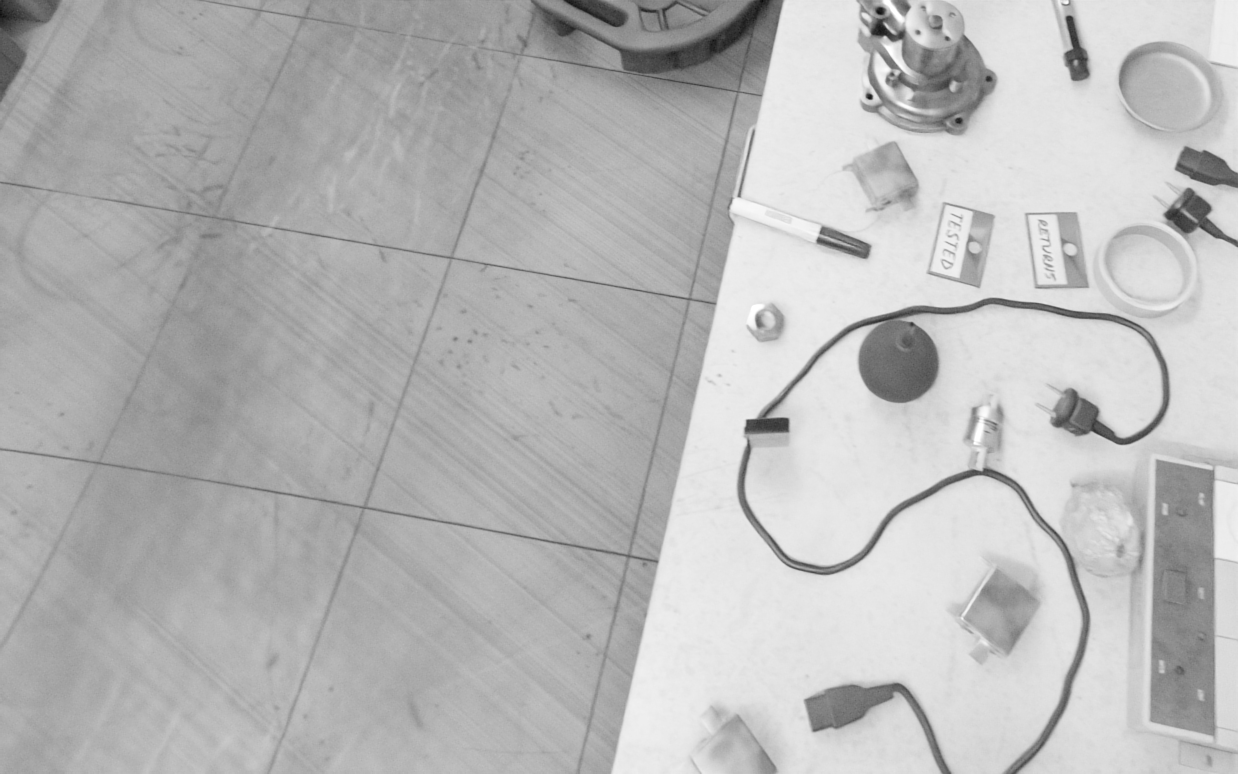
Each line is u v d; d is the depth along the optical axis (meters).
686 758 0.892
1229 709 0.890
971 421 1.008
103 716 1.667
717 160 2.074
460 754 1.650
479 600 1.738
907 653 0.944
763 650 0.942
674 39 2.000
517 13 2.202
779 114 1.162
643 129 2.098
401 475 1.815
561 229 2.006
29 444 1.826
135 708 1.671
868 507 0.994
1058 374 1.051
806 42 1.202
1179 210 1.095
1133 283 1.092
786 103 1.168
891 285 1.084
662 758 0.907
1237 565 0.936
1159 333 1.071
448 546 1.770
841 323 1.066
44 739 1.657
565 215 2.018
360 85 2.121
